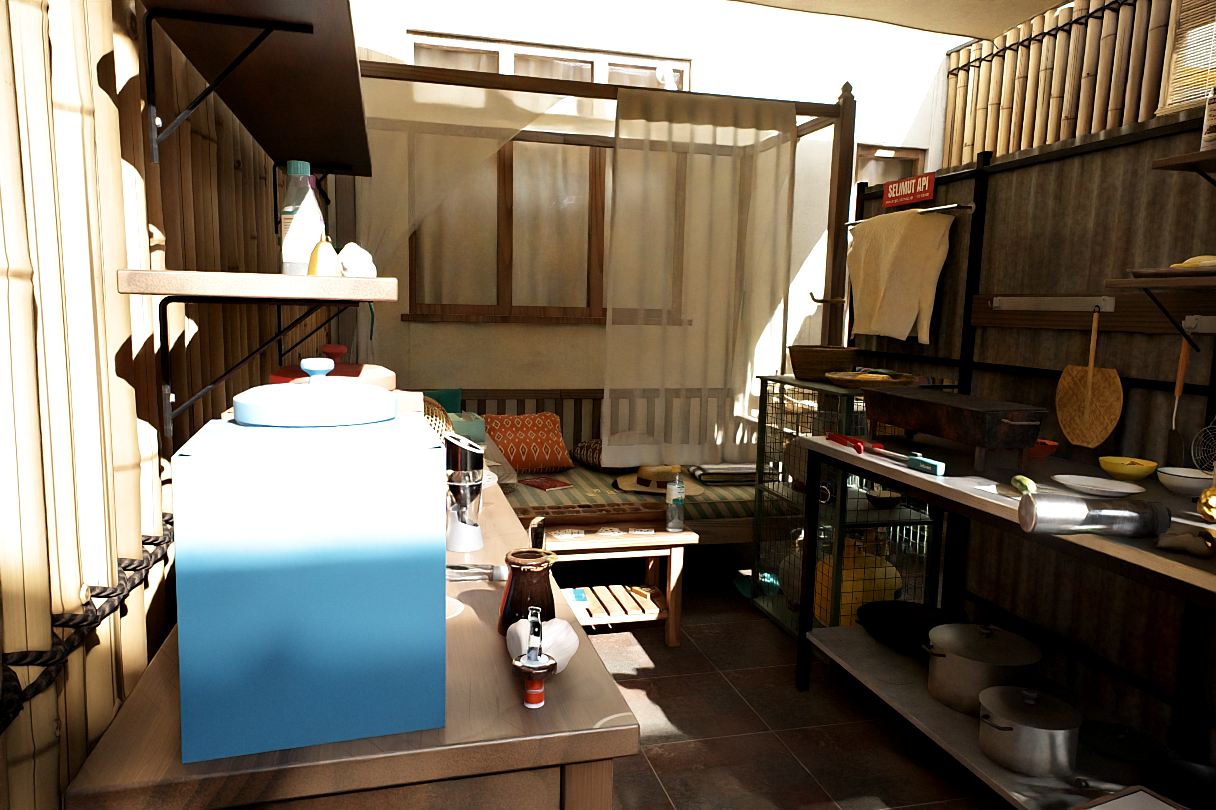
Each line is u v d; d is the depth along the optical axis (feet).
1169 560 4.581
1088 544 5.089
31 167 2.202
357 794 2.268
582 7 13.232
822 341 11.472
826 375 9.480
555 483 11.889
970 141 14.404
